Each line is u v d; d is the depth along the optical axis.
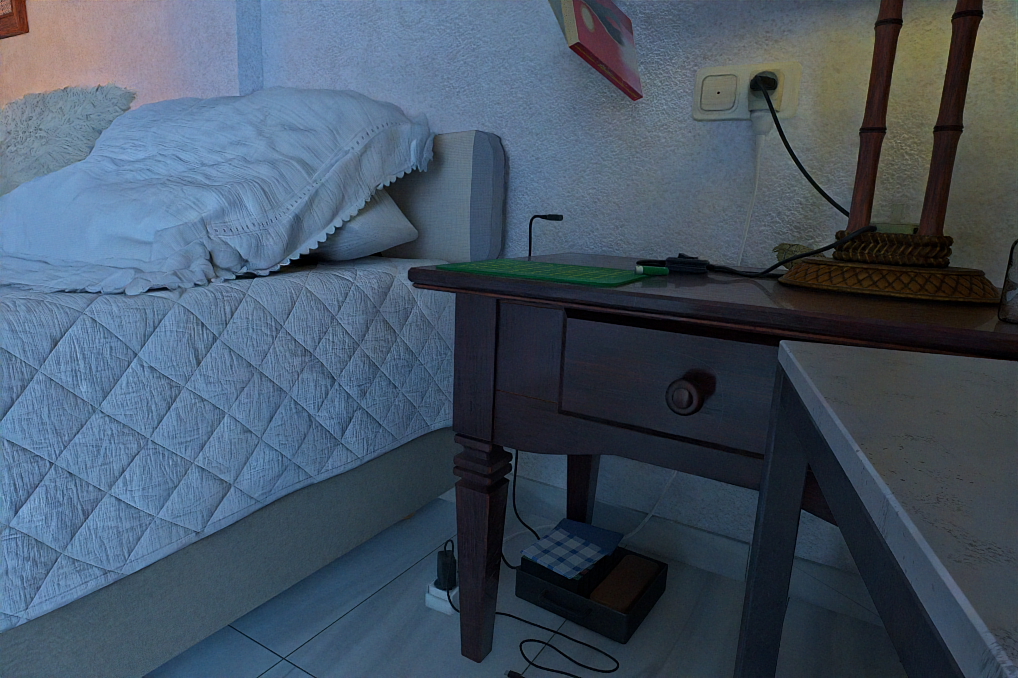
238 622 0.954
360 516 1.043
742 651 0.495
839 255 0.714
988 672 0.135
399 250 1.288
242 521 0.837
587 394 0.702
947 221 0.886
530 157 1.218
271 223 0.841
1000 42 0.824
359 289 0.939
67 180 0.820
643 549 1.209
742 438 0.619
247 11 1.511
